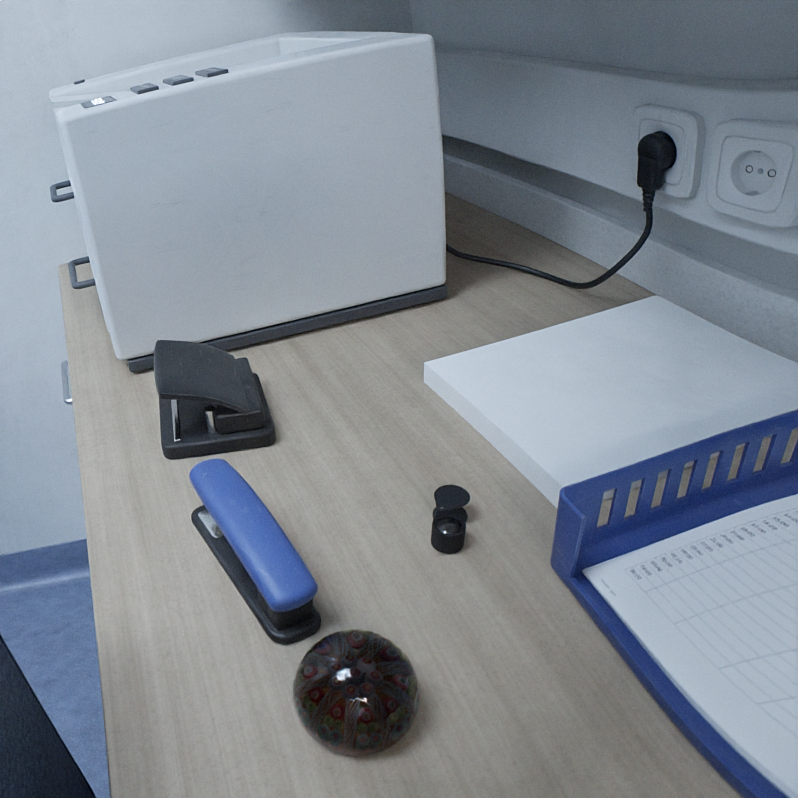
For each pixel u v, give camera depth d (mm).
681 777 239
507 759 285
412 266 689
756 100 391
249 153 643
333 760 324
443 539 413
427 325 675
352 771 314
